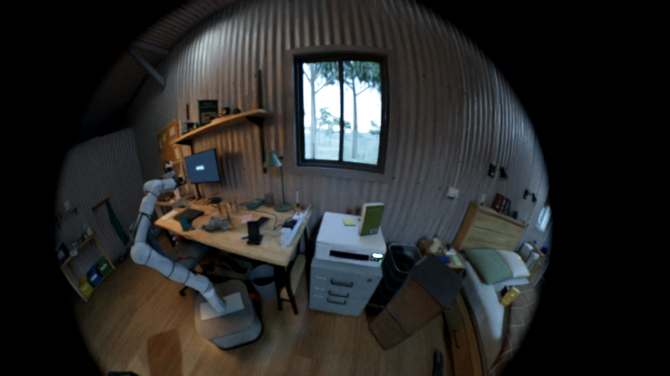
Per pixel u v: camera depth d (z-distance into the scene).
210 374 0.582
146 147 1.464
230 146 1.155
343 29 0.409
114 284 0.911
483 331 0.290
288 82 0.759
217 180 1.179
